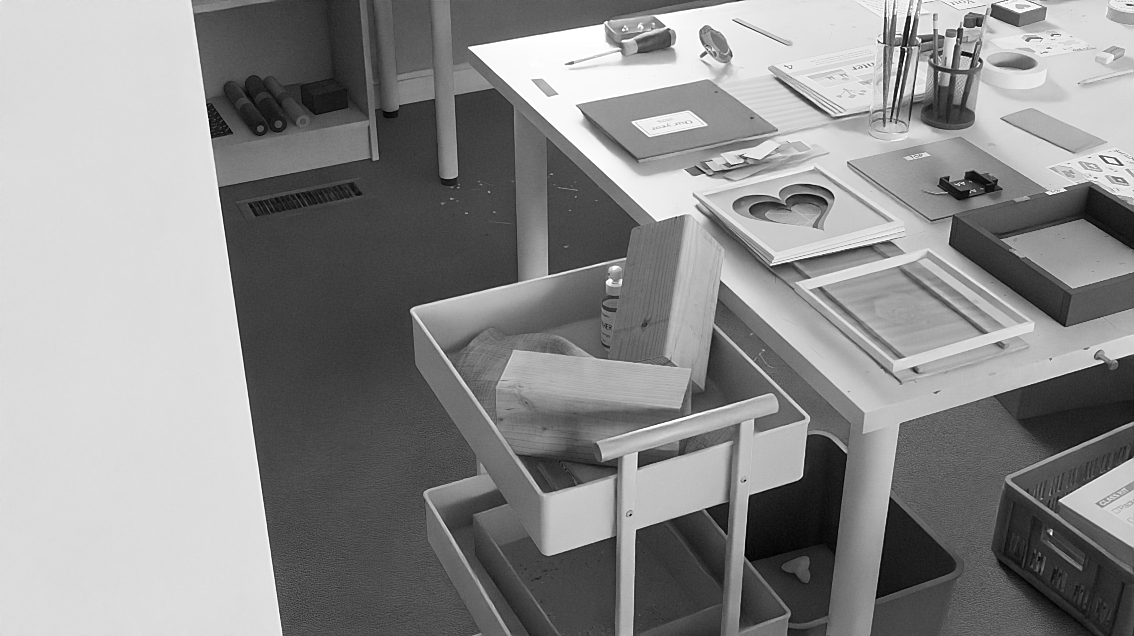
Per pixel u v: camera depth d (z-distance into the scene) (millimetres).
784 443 1642
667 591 1942
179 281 362
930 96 2239
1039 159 2156
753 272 1880
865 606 1874
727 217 1941
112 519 386
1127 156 2162
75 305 352
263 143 3851
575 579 1963
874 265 1847
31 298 347
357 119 3949
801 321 1779
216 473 394
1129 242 1929
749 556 2498
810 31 2602
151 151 343
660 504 1606
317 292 3414
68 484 375
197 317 369
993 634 2453
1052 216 1979
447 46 3675
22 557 379
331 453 2888
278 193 3836
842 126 2259
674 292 1753
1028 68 2436
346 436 2936
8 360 351
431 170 3956
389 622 2486
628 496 1557
